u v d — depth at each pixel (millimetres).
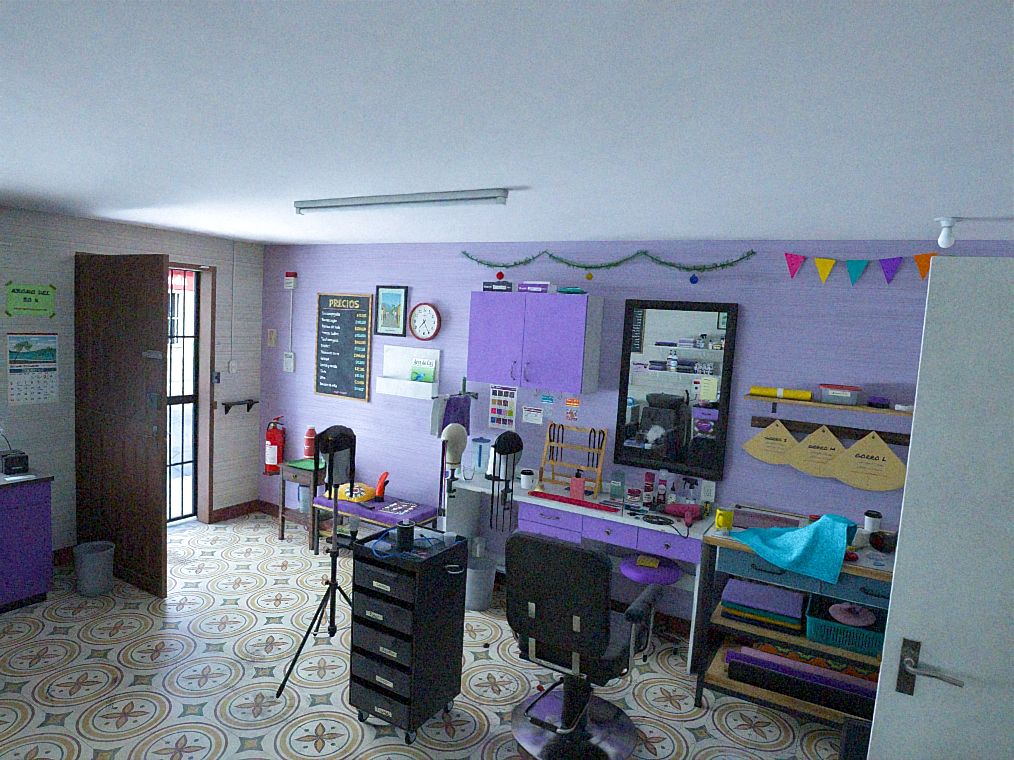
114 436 4064
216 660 3263
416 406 4759
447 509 4158
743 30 1092
